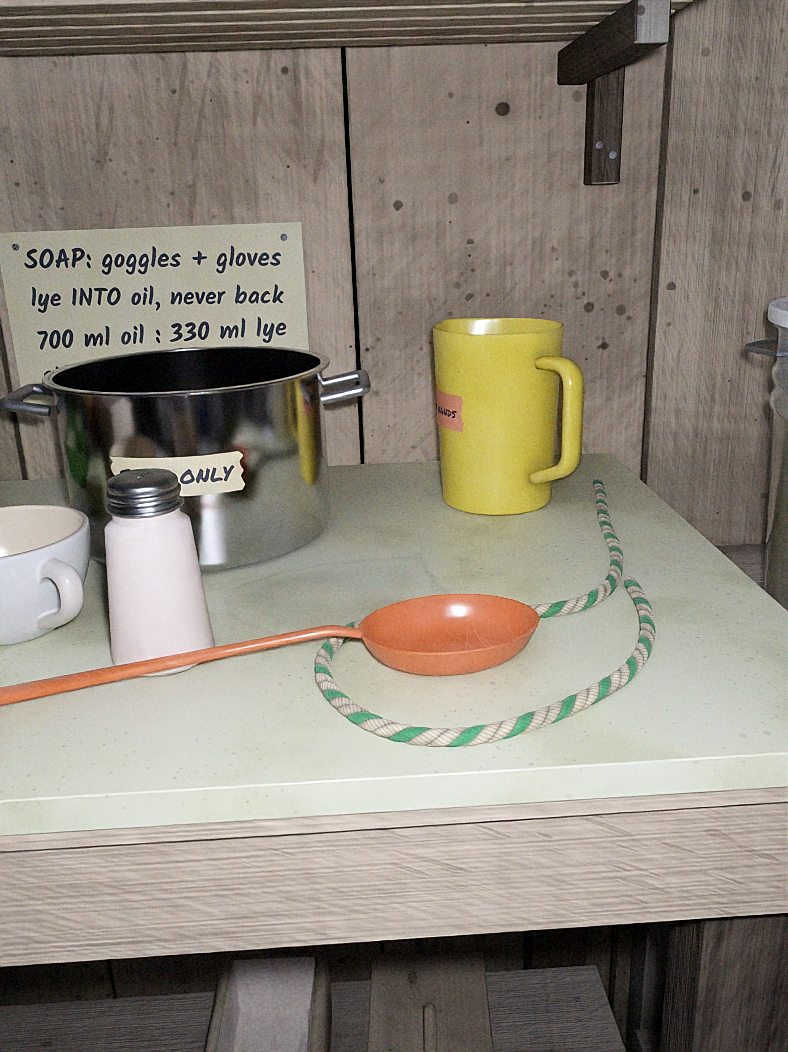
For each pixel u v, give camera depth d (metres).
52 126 0.786
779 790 0.421
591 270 0.852
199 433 0.601
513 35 0.716
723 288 0.864
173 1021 0.960
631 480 0.815
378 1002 0.958
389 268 0.841
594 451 0.911
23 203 0.805
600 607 0.564
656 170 0.826
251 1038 0.921
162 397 0.590
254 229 0.818
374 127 0.801
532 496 0.734
